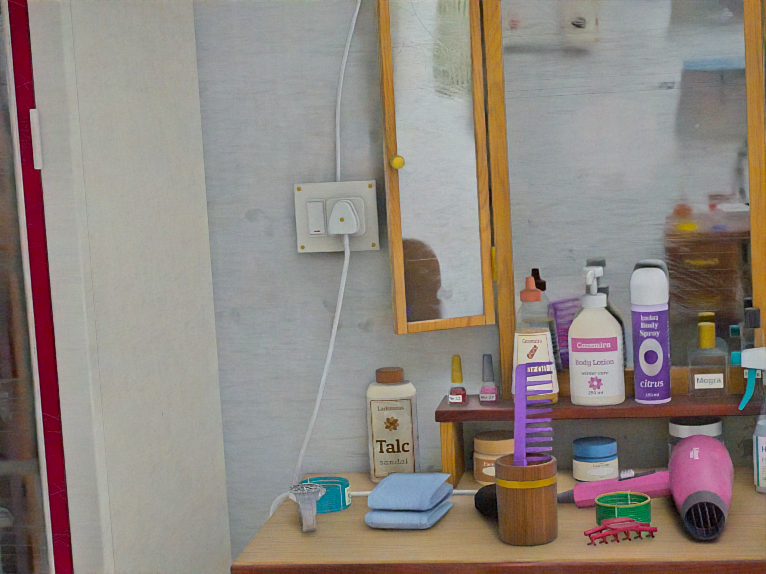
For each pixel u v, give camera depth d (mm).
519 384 2310
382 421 2561
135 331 2155
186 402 2351
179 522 2303
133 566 2119
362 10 2571
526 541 2238
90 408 2002
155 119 2260
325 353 2647
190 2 2430
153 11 2266
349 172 2605
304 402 2662
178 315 2329
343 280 2571
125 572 2090
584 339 2472
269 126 2613
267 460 2682
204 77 2618
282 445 2676
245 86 2611
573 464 2531
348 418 2655
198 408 2404
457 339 2615
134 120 2177
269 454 2681
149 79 2241
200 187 2448
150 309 2215
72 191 1971
